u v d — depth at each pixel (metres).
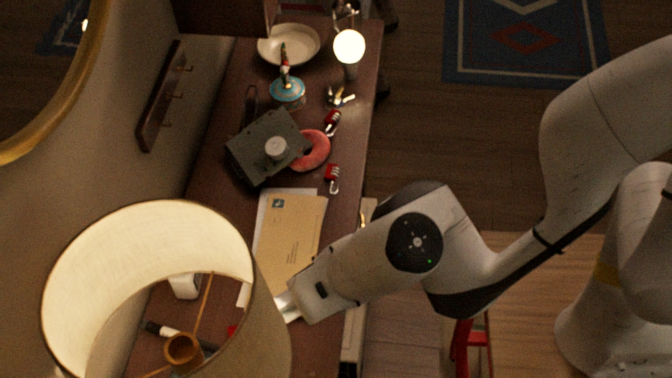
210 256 0.820
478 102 2.442
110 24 0.893
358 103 1.341
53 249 0.796
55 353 0.650
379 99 2.437
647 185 0.947
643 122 0.632
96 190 0.894
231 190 1.215
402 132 2.363
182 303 1.075
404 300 1.952
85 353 0.782
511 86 2.484
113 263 0.764
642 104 0.628
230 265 0.826
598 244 1.332
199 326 1.049
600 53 2.573
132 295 0.842
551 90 2.465
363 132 1.292
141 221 0.733
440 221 0.759
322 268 0.817
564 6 2.758
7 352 0.718
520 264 0.756
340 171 1.234
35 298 0.765
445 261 0.786
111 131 0.924
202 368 0.585
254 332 0.642
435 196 0.792
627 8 2.743
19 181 0.713
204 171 1.246
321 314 0.805
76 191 0.840
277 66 1.392
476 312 0.796
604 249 1.028
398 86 2.509
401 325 1.903
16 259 0.720
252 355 0.650
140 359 1.018
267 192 1.205
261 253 1.122
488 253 0.806
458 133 2.350
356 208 1.180
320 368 0.999
